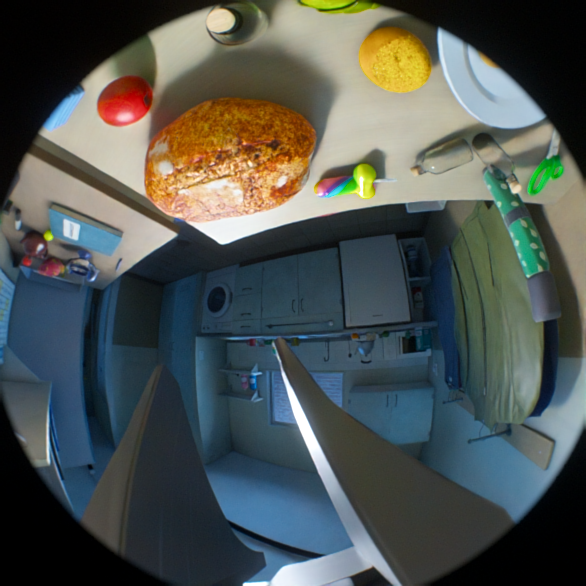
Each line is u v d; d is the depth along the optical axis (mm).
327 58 82
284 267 1917
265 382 2379
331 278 1705
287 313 1801
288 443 2076
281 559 543
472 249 495
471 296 552
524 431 240
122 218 285
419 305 1592
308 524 946
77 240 272
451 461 729
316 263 1791
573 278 138
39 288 374
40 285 379
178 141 123
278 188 203
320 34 55
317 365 2167
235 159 149
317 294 1726
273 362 2385
